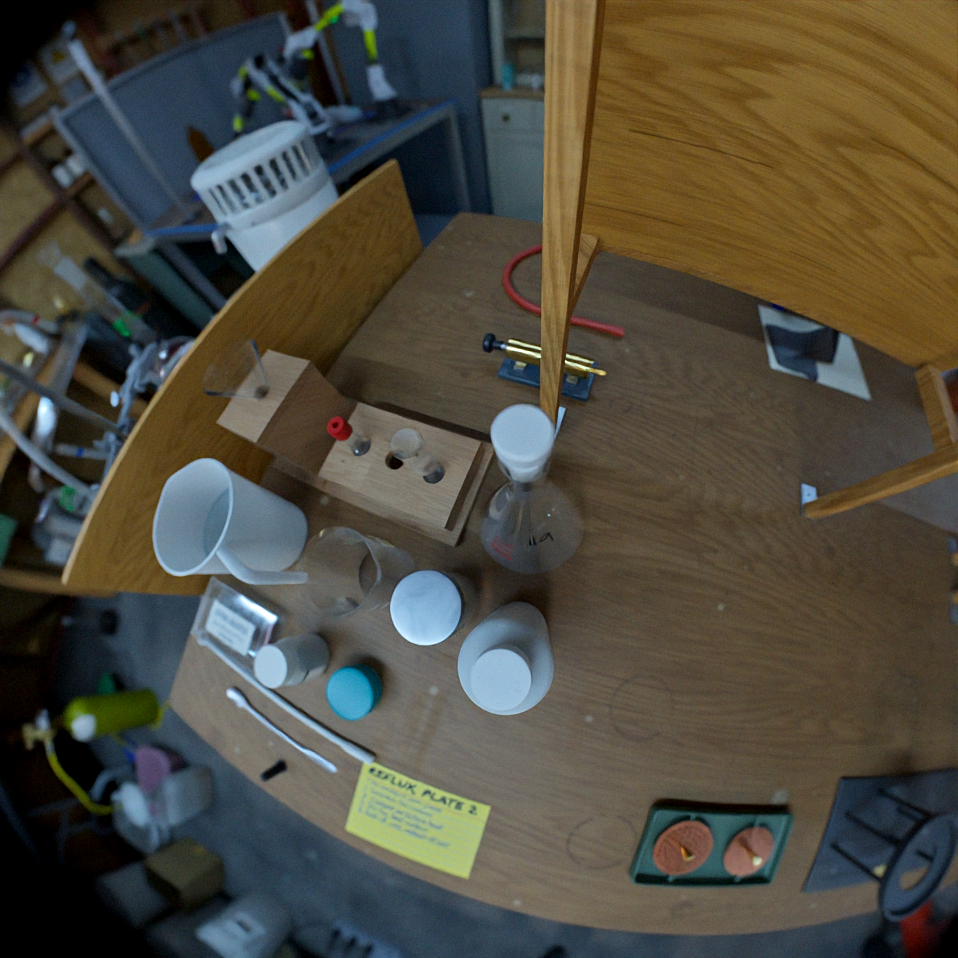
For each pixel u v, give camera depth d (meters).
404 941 0.539
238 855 0.612
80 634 0.890
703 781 0.255
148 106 0.532
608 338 0.495
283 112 1.072
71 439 0.964
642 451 0.416
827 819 0.213
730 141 0.137
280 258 0.338
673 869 0.204
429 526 0.363
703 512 0.382
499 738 0.281
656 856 0.213
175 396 0.264
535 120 1.313
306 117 0.673
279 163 0.347
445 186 1.829
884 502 0.381
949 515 0.366
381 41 1.025
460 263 0.577
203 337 0.278
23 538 0.713
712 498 0.389
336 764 0.258
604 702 0.297
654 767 0.265
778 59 0.082
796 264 0.207
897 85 0.062
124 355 0.960
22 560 0.699
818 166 0.125
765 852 0.200
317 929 0.511
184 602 1.049
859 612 0.320
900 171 0.098
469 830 0.236
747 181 0.158
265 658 0.244
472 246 0.601
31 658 0.645
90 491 0.281
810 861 0.190
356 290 0.494
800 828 0.214
